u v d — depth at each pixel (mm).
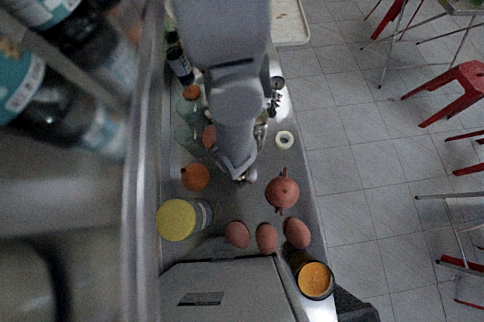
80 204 95
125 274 71
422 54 1463
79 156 105
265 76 180
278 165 479
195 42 109
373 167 1238
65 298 81
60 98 113
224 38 109
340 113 1391
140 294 79
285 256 414
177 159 521
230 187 478
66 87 118
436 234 1051
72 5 117
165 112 533
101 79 122
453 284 950
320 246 410
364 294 1019
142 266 84
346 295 819
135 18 140
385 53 1510
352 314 663
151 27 129
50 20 114
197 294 250
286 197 395
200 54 118
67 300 80
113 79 120
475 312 879
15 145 117
